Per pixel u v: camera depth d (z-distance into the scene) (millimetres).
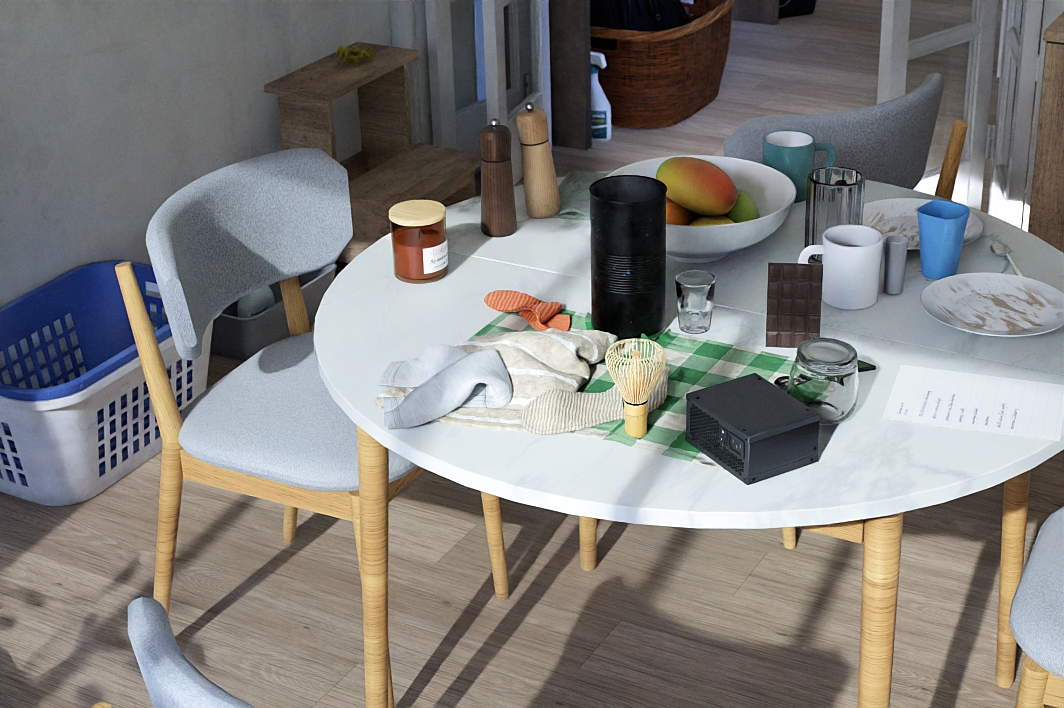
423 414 2141
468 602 3122
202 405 2807
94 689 2920
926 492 1978
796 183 2745
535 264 2578
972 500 3380
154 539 3337
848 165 3045
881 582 2078
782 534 3292
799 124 2981
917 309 2405
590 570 3201
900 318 2381
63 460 3385
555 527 3337
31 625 3091
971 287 2443
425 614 3092
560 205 2740
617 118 5359
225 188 2817
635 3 5367
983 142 4476
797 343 2302
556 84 5153
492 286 2512
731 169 2682
